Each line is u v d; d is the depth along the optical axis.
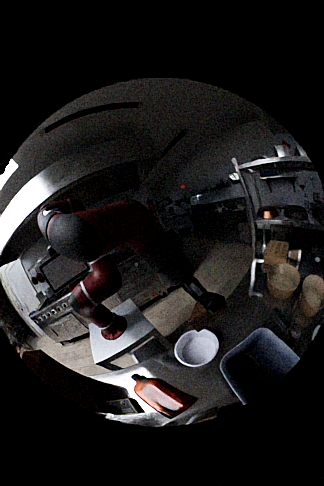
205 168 2.400
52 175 0.528
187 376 0.160
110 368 0.336
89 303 0.360
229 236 2.275
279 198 1.133
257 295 0.304
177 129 1.152
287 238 1.146
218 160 1.906
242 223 1.813
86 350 0.962
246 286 0.377
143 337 0.451
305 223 0.190
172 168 3.434
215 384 0.099
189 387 0.118
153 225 0.210
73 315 1.073
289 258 0.309
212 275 1.786
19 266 0.897
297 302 0.132
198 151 2.150
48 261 0.323
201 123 0.923
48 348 0.740
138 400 0.083
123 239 0.186
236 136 0.998
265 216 0.493
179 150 2.123
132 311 0.657
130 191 1.893
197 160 2.410
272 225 1.285
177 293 1.749
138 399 0.087
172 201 4.650
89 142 0.796
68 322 1.027
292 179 0.515
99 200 1.655
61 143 0.434
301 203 0.621
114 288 0.439
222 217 2.200
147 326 0.507
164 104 0.426
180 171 3.235
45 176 0.478
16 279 0.810
